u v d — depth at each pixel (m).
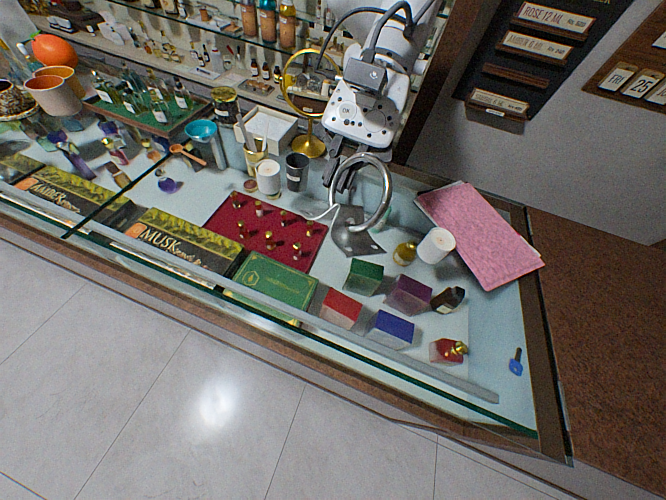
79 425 0.933
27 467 0.856
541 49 1.094
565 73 1.149
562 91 1.213
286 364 0.847
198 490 0.873
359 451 0.987
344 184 0.333
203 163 0.631
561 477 0.703
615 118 1.218
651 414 0.426
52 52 0.748
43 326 1.104
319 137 0.343
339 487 0.921
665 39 0.964
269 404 1.040
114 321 1.149
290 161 0.600
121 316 1.165
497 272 0.530
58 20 1.674
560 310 0.522
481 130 1.478
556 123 1.319
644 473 0.376
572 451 0.382
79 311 1.156
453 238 0.521
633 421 0.416
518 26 1.090
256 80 1.598
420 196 0.643
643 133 1.223
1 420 0.915
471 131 1.502
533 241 0.630
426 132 1.605
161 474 0.885
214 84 1.568
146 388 1.021
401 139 1.406
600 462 0.378
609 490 0.582
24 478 0.841
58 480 0.847
